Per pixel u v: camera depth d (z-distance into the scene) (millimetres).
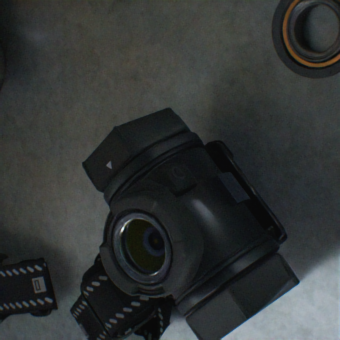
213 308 231
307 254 269
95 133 321
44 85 335
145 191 228
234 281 228
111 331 293
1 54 343
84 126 324
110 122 315
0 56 343
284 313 280
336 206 258
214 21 274
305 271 271
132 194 228
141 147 241
